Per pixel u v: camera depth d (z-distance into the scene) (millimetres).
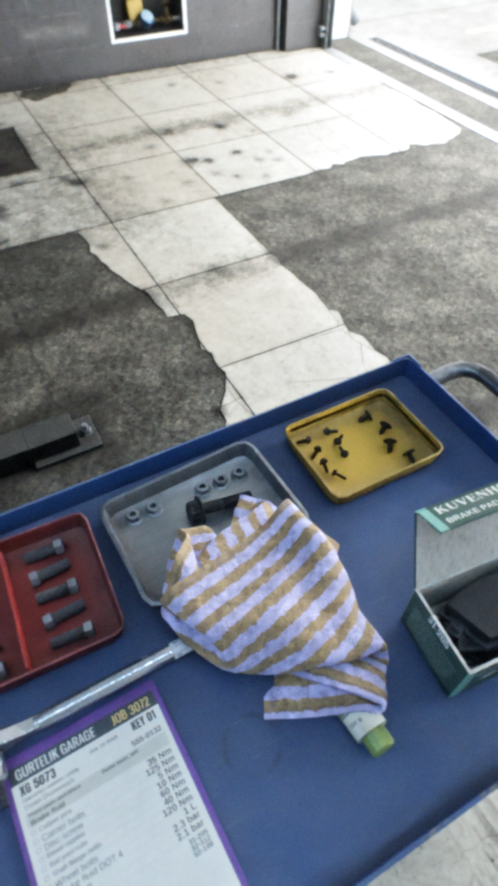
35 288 2472
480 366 861
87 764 545
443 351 2236
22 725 549
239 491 753
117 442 1916
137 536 707
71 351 2210
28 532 681
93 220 2838
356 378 846
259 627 570
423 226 2847
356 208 2956
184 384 2100
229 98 3903
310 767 550
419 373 865
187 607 581
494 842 1210
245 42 4450
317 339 2268
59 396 2052
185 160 3282
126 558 658
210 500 743
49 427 1843
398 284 2524
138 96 3906
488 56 4541
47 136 3479
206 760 552
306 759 554
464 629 576
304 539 630
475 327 2335
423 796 535
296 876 495
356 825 520
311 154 3353
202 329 2299
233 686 597
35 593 657
